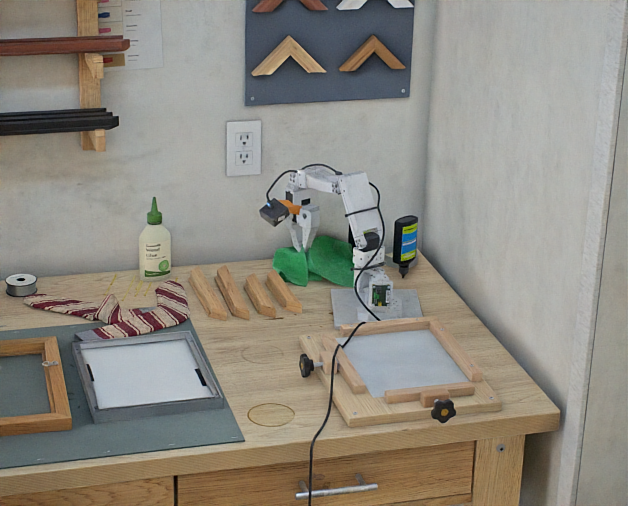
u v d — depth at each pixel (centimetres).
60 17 267.3
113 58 272.8
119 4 269.2
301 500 236.5
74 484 219.3
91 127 264.9
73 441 224.7
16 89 270.1
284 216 279.4
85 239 285.1
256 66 280.1
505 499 247.9
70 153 277.6
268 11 274.6
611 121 215.0
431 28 288.1
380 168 296.7
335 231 299.4
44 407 234.5
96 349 252.6
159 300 273.2
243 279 285.5
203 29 275.5
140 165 282.4
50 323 264.4
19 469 217.1
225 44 277.8
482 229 271.7
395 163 297.2
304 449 228.1
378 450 232.0
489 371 251.6
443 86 286.0
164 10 272.1
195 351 252.0
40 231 282.0
